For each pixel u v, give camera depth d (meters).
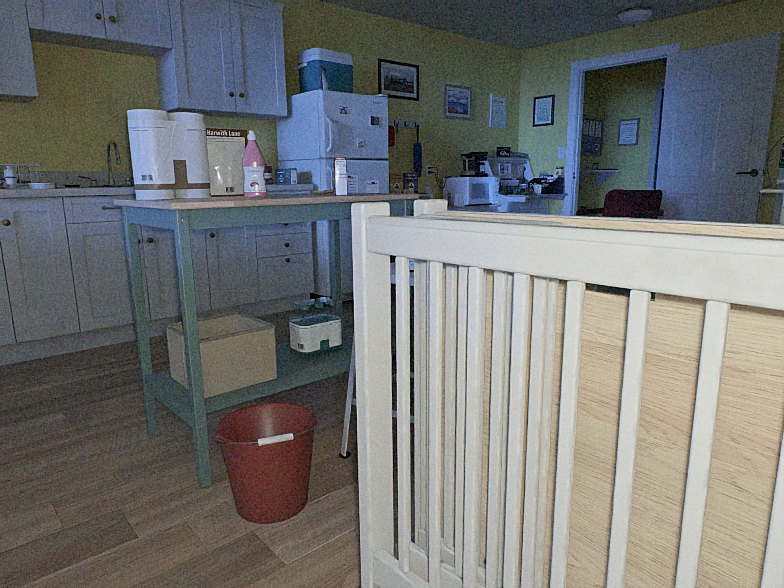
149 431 2.032
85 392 2.476
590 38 5.531
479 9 4.639
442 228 0.706
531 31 5.358
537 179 6.021
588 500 0.770
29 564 1.361
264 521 1.503
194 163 1.818
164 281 3.300
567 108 5.828
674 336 0.649
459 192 5.408
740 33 4.571
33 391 2.496
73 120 3.356
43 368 2.805
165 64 3.498
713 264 0.474
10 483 1.730
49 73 3.239
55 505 1.608
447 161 5.607
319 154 3.846
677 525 0.679
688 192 4.961
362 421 0.900
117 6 3.149
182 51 3.416
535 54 6.018
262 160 1.880
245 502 1.497
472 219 0.760
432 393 0.775
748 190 4.548
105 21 3.113
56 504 1.613
